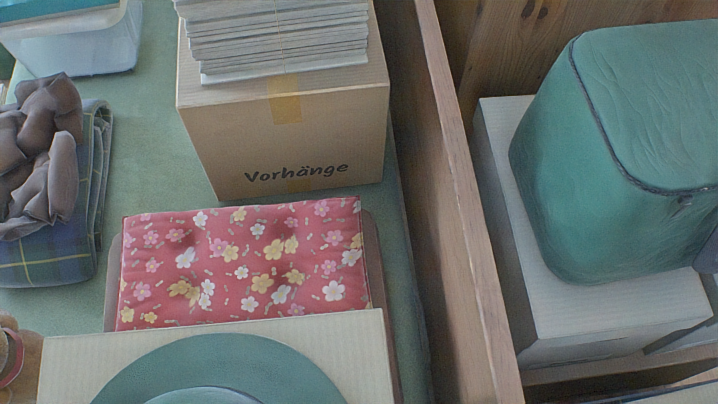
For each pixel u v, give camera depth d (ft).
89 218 3.068
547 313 2.381
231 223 2.498
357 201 2.637
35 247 2.914
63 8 3.107
